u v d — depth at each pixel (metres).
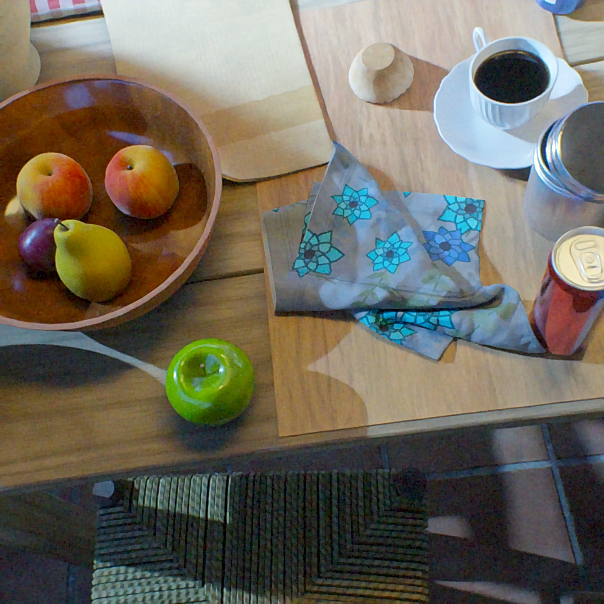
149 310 0.775
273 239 0.835
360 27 0.937
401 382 0.758
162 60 0.949
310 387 0.767
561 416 0.734
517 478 1.442
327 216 0.824
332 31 0.940
